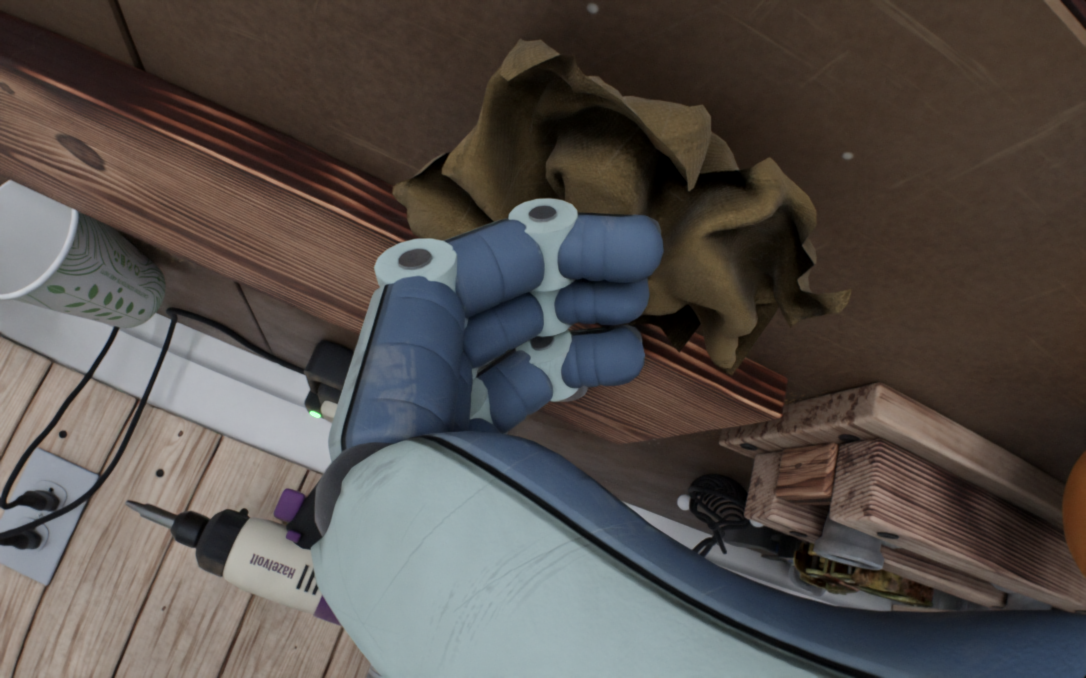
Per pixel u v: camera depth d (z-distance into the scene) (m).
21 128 0.207
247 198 0.200
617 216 0.092
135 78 0.175
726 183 0.121
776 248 0.131
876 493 0.206
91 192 0.249
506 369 0.111
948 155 0.110
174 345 0.583
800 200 0.121
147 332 0.578
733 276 0.121
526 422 0.463
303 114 0.175
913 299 0.158
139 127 0.176
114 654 0.475
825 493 0.227
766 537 0.509
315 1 0.130
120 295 0.343
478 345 0.101
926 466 0.217
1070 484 0.167
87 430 0.520
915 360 0.186
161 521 0.390
